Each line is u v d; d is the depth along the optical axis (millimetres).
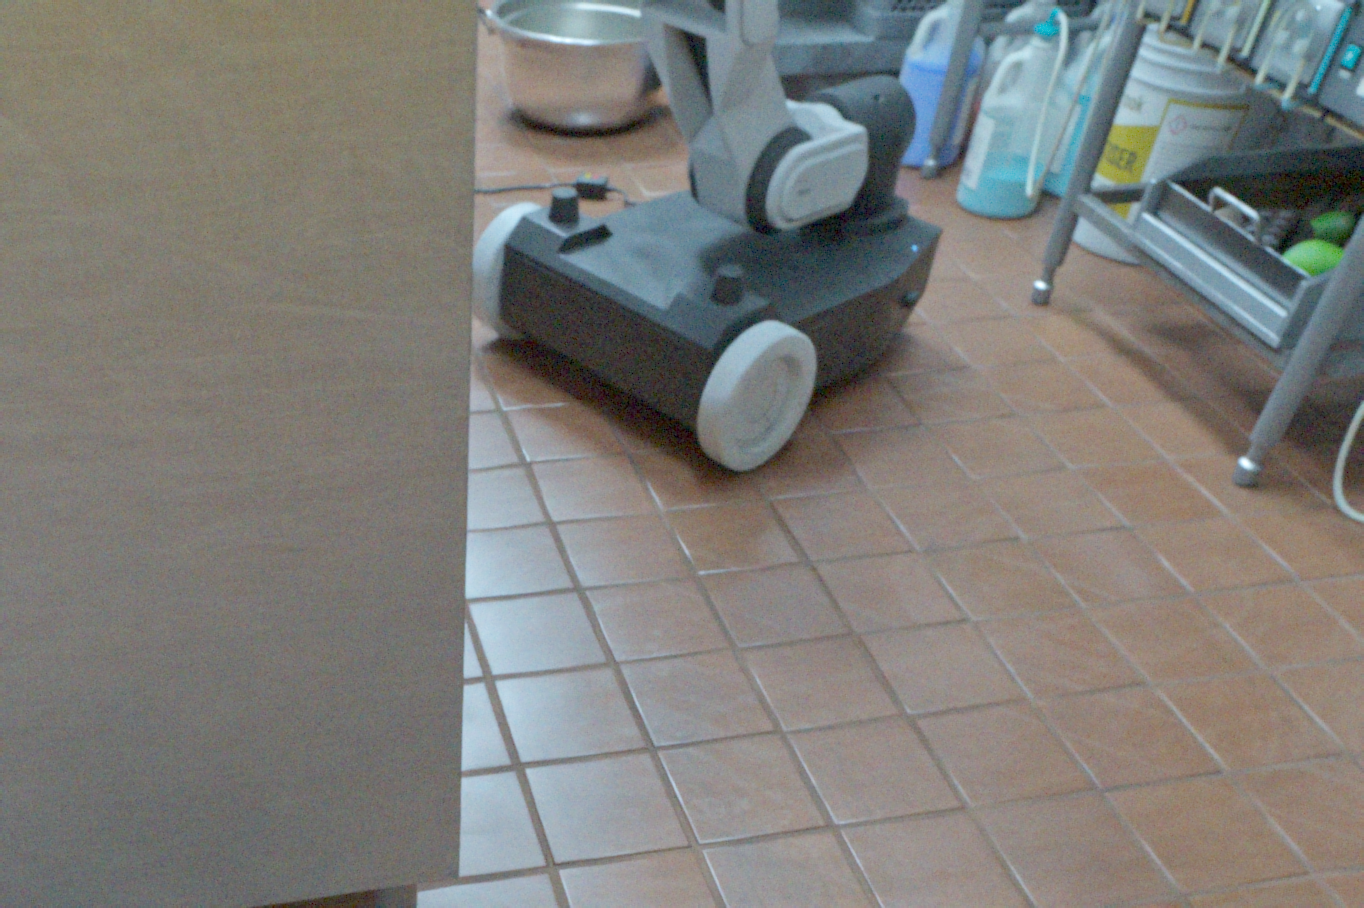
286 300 744
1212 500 1859
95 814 1009
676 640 1628
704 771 1466
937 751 1492
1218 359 2146
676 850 1386
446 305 764
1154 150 2259
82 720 939
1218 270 1845
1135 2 1941
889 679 1579
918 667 1595
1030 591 1704
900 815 1422
